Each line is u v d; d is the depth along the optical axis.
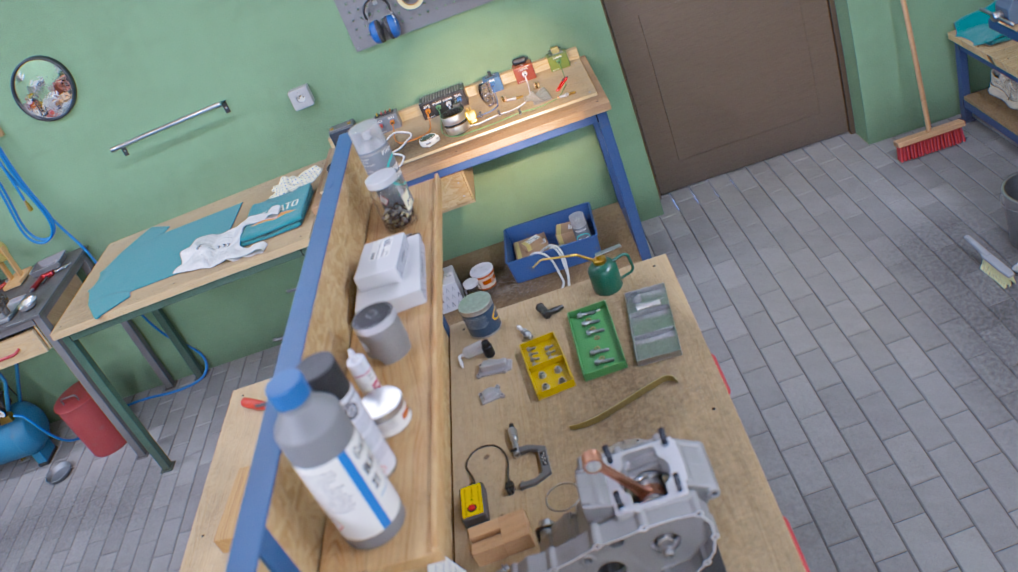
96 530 3.445
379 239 1.682
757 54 3.750
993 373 2.494
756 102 3.874
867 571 2.122
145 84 3.463
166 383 4.221
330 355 1.020
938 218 3.216
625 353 1.873
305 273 1.384
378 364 1.315
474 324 2.089
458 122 3.193
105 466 3.841
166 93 3.492
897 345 2.750
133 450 3.872
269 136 3.632
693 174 4.057
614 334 1.938
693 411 1.652
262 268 3.131
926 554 2.093
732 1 3.613
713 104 3.867
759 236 3.552
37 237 3.704
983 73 3.676
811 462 2.491
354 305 1.502
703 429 1.603
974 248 2.995
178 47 3.392
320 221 1.541
